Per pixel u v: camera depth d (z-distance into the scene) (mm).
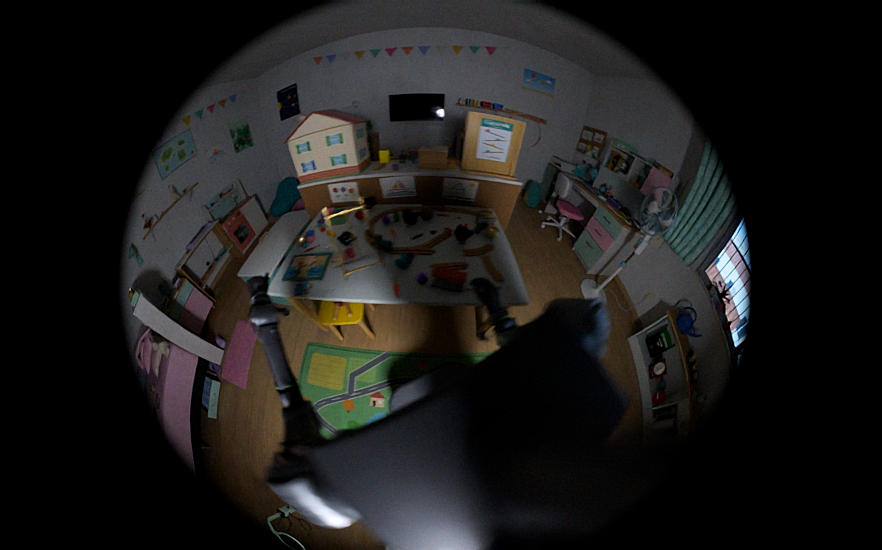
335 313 869
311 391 856
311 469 77
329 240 862
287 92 994
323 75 970
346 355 1038
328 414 784
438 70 1165
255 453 433
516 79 1145
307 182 923
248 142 1199
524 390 115
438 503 58
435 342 1137
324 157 802
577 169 1767
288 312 420
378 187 1001
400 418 102
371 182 968
